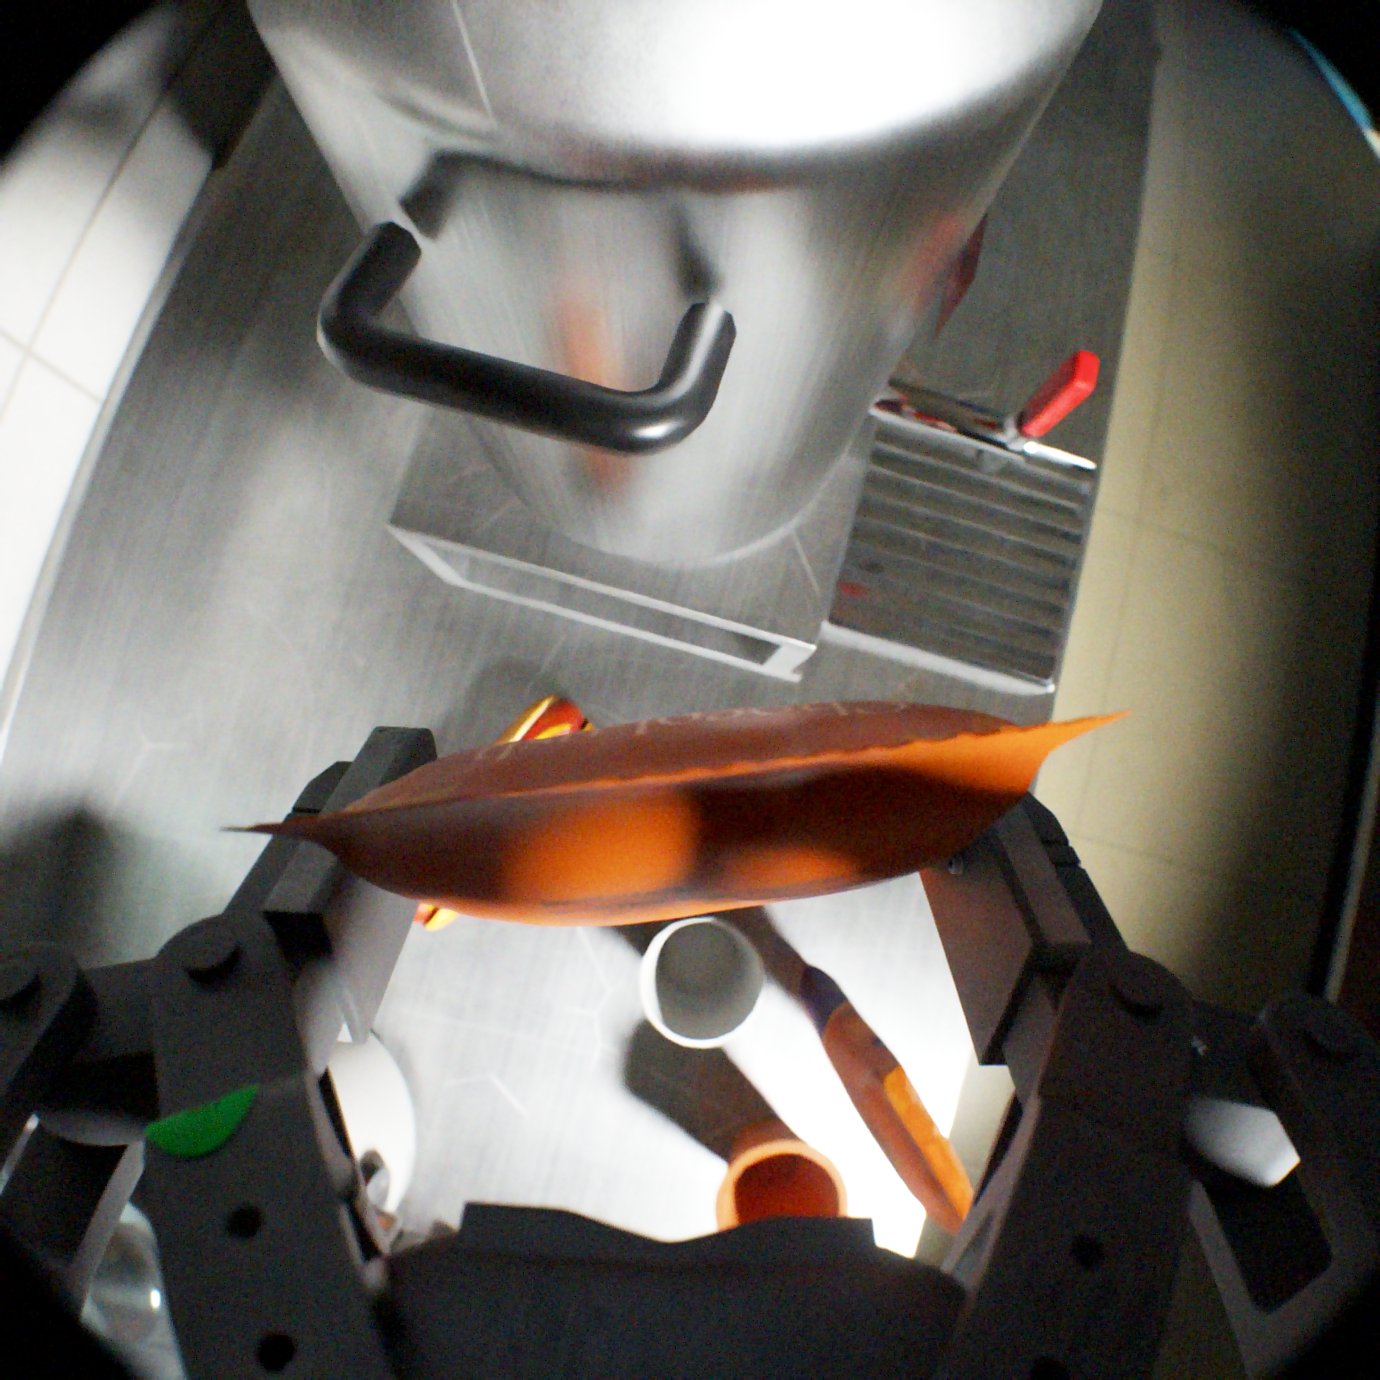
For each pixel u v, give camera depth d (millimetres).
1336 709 1395
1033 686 456
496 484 356
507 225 137
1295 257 1492
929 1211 276
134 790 432
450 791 78
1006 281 496
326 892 78
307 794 97
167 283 381
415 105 115
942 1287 51
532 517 355
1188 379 1440
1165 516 1408
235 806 435
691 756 78
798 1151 376
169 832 431
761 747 78
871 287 168
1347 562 1426
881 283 168
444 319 192
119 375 375
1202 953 1333
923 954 451
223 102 375
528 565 354
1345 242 1509
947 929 103
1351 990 1216
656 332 167
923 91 116
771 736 80
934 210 149
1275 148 1523
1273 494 1429
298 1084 54
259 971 68
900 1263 52
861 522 470
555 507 311
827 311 170
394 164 132
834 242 144
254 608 447
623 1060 435
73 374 346
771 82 110
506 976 436
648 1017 438
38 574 363
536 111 112
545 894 84
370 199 153
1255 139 1520
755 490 278
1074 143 512
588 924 102
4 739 355
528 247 142
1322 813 1373
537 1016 435
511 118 113
